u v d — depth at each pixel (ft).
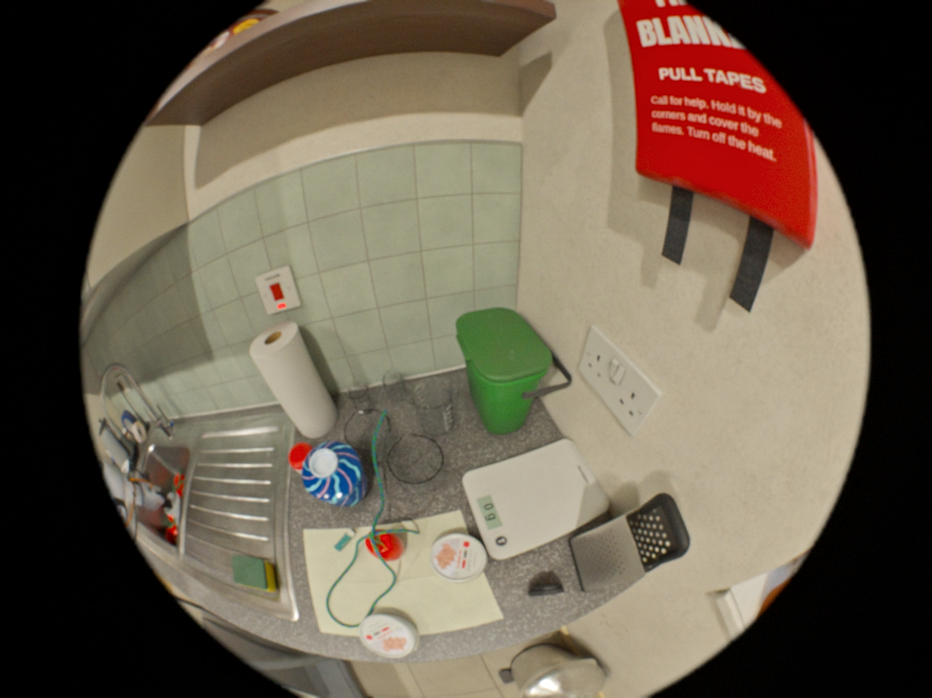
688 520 0.574
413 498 1.254
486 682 0.967
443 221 1.450
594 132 0.746
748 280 0.345
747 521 0.293
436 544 0.962
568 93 0.747
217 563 0.471
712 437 0.541
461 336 1.481
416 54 0.760
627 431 0.960
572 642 1.384
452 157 1.231
